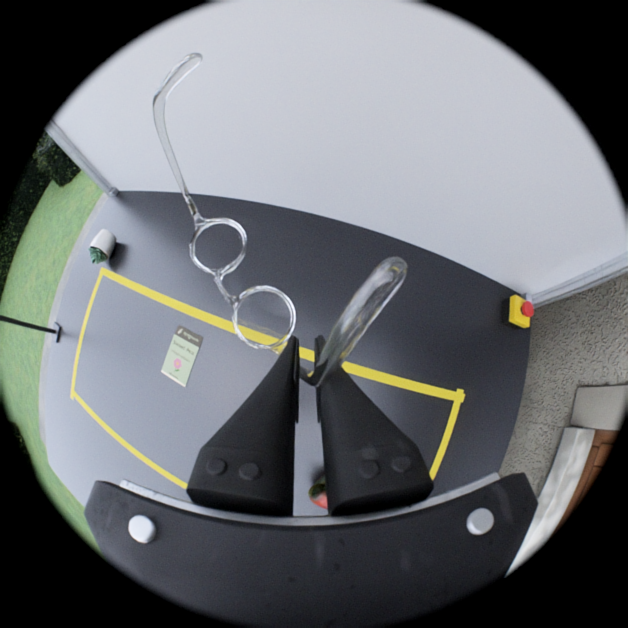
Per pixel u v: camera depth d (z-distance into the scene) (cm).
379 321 47.0
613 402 16.2
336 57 15.5
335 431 5.3
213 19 9.0
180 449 40.1
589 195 13.4
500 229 33.2
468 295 48.5
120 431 39.9
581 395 28.3
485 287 49.0
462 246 43.8
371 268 49.5
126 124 27.0
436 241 46.3
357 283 48.7
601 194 11.1
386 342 46.0
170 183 50.9
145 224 52.8
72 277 49.5
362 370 44.8
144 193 55.8
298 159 36.3
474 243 40.9
